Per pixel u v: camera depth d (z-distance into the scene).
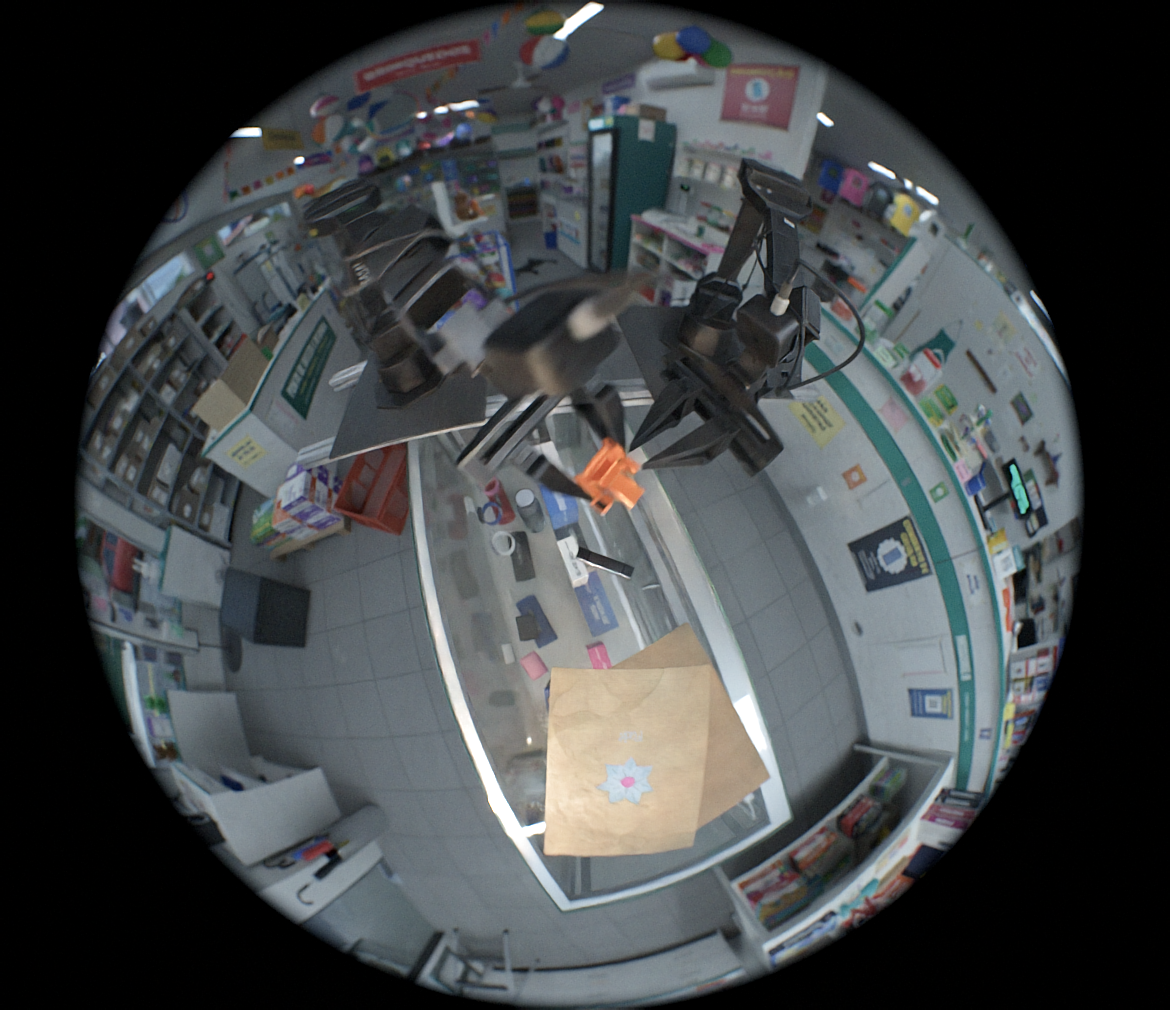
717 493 1.586
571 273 2.854
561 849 0.229
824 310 0.752
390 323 0.406
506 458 0.191
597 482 0.212
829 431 1.005
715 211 1.423
